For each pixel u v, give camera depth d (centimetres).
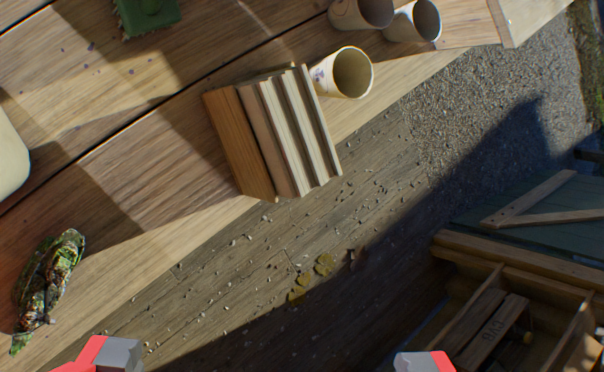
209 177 51.4
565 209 176.0
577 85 256.2
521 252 160.5
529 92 223.3
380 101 60.6
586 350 113.8
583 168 275.8
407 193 188.2
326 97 56.4
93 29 42.1
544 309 163.9
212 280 153.9
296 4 51.9
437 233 200.7
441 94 188.0
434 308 211.9
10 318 43.7
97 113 44.3
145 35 44.7
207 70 48.7
